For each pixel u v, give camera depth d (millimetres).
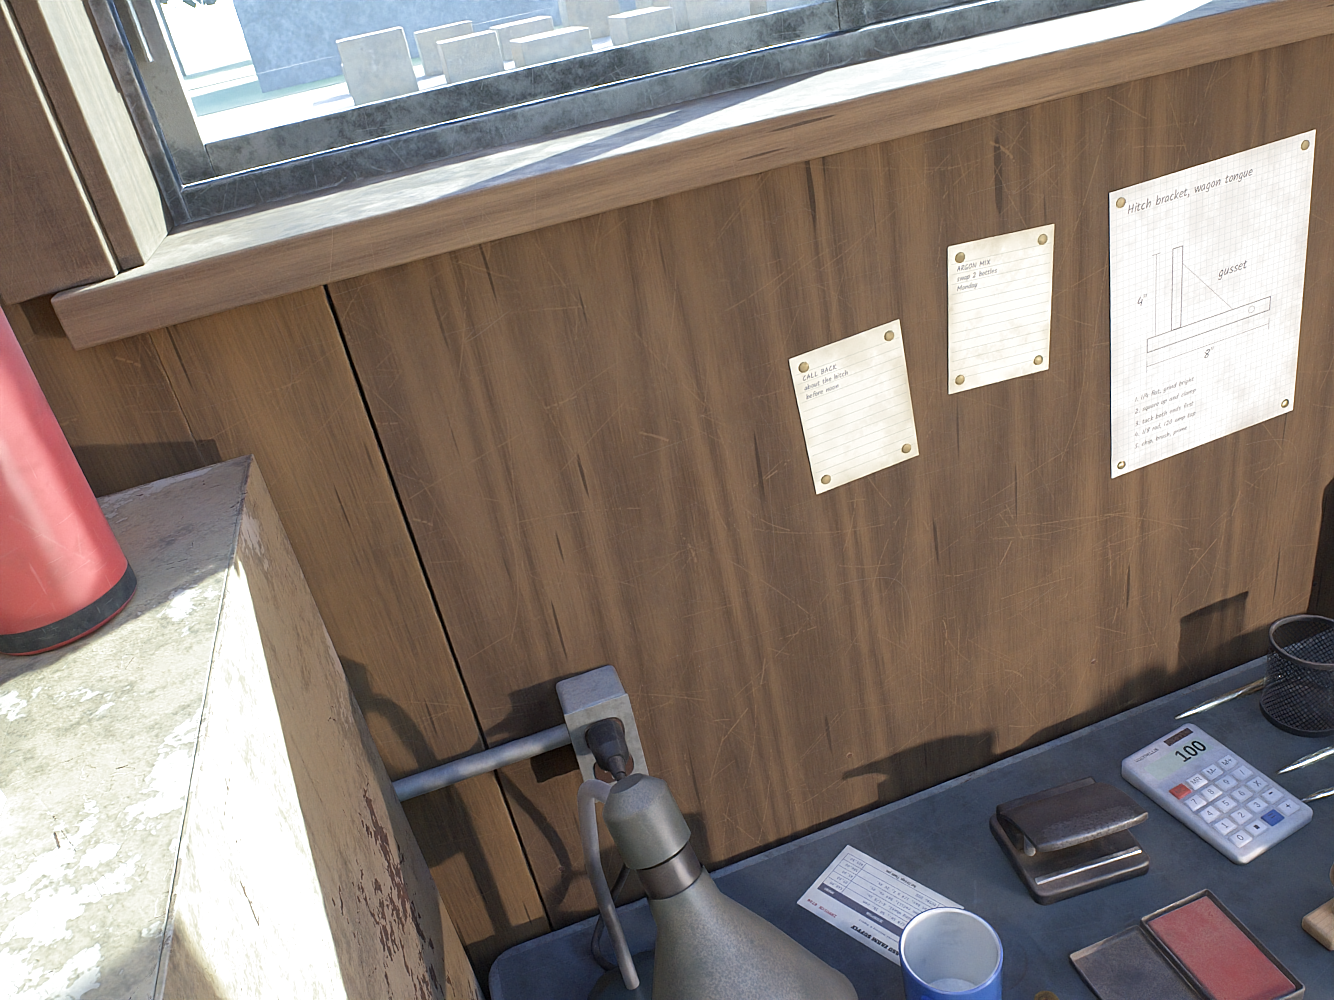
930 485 908
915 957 831
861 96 712
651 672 903
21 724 450
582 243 727
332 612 788
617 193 689
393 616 805
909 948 818
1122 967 841
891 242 798
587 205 686
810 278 790
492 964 963
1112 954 853
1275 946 833
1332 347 985
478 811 910
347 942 540
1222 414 976
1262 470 1026
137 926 333
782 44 872
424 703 847
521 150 770
